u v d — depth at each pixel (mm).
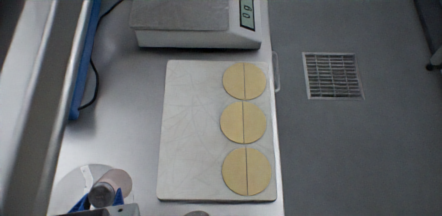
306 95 1955
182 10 890
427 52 2104
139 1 901
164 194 760
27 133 164
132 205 513
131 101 881
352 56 2087
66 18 206
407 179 1749
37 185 174
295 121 1882
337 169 1766
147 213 759
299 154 1798
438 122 1894
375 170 1767
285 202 1687
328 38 2138
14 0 193
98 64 929
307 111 1910
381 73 2030
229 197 759
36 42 181
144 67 928
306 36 2142
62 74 201
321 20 2201
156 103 880
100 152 819
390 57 2082
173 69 904
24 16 188
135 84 904
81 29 276
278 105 1924
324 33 2155
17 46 179
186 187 767
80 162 807
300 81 1996
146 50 952
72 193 769
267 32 987
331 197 1702
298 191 1712
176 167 787
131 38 970
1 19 187
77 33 273
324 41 2127
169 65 910
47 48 183
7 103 165
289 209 1672
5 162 152
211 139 819
